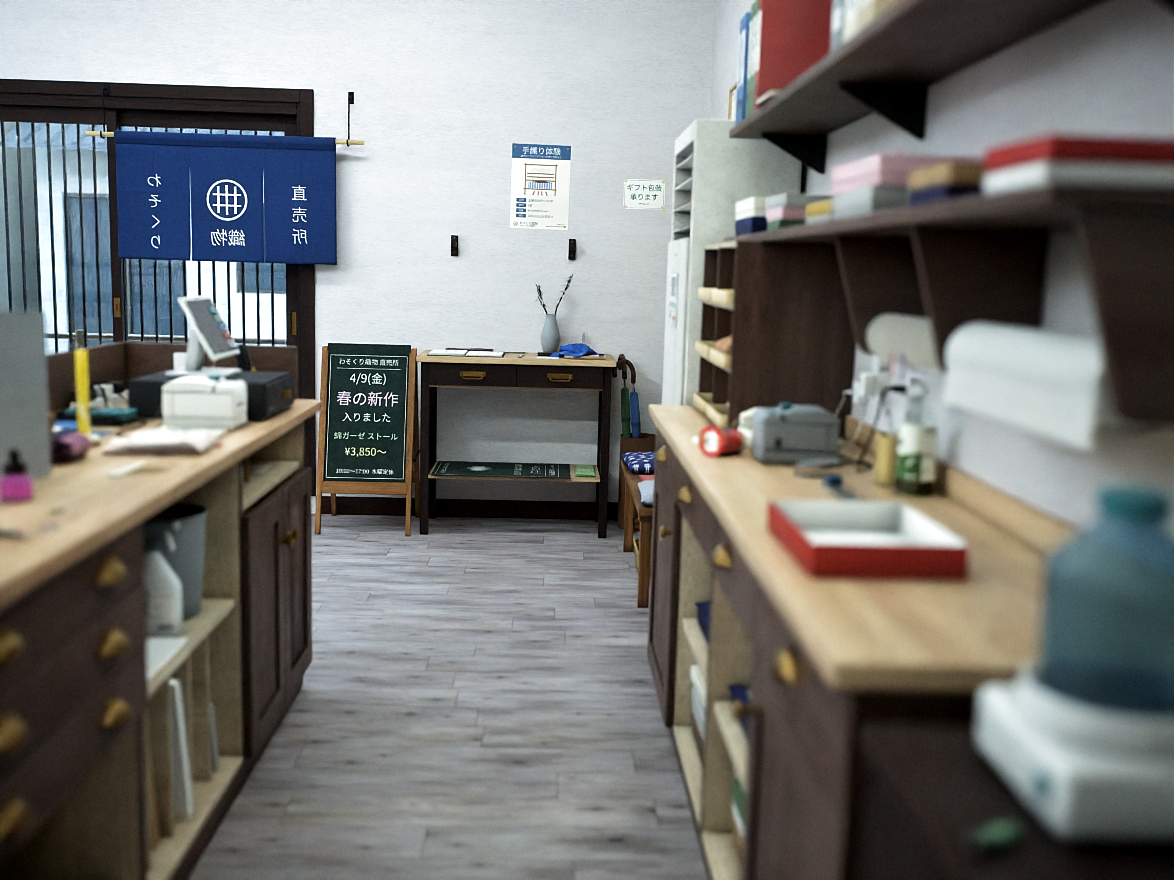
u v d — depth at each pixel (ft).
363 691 11.725
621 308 19.567
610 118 19.095
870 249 7.581
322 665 12.444
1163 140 4.351
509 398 19.736
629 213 19.335
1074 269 5.691
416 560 16.970
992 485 6.629
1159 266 4.098
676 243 12.706
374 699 11.519
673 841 8.825
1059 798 3.144
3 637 4.922
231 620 9.198
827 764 4.489
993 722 3.608
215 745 9.026
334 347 18.617
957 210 4.925
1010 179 4.667
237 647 9.233
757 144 11.625
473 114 19.018
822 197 9.354
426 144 19.066
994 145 6.762
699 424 10.424
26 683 5.247
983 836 3.103
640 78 19.015
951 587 5.151
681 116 19.126
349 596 15.042
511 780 9.792
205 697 8.806
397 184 19.147
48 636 5.469
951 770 3.620
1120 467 5.188
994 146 6.761
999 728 3.560
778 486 7.485
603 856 8.569
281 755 10.153
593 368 18.250
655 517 11.788
